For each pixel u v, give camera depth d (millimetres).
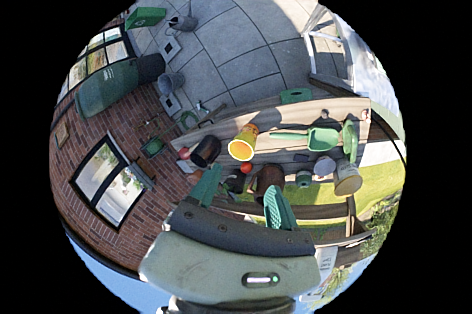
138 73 793
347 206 255
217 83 1082
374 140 292
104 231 552
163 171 1586
